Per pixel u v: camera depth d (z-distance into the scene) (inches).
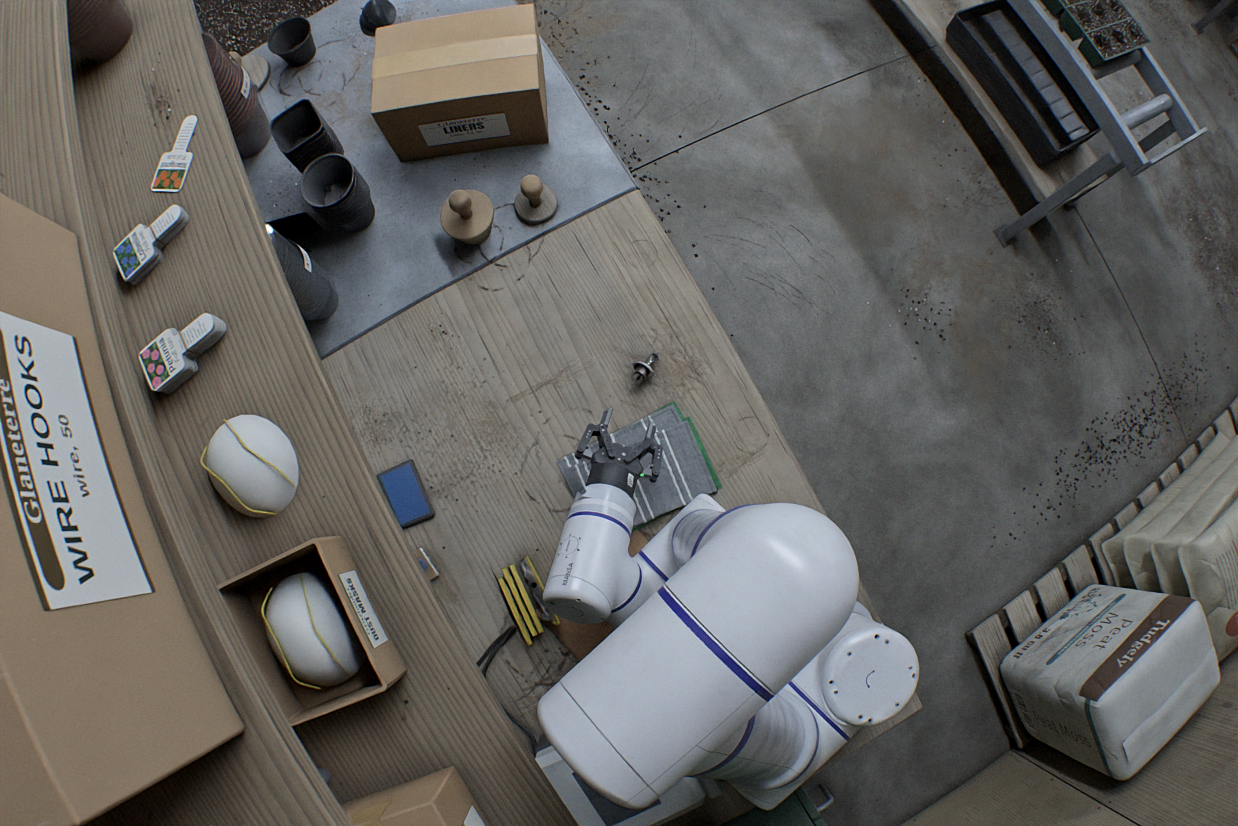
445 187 55.60
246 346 30.35
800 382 88.23
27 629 8.90
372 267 54.95
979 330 88.95
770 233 90.13
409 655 29.03
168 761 10.89
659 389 53.97
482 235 53.20
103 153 31.52
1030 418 87.78
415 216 55.36
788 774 37.06
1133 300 89.56
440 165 55.80
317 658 26.52
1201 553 62.20
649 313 54.54
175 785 14.06
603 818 44.10
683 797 44.31
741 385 54.00
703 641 21.57
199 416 30.04
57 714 8.62
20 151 15.83
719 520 27.25
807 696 41.26
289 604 26.80
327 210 48.86
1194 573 63.13
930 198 90.79
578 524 43.21
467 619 52.29
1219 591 60.60
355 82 56.72
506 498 53.19
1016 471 87.08
